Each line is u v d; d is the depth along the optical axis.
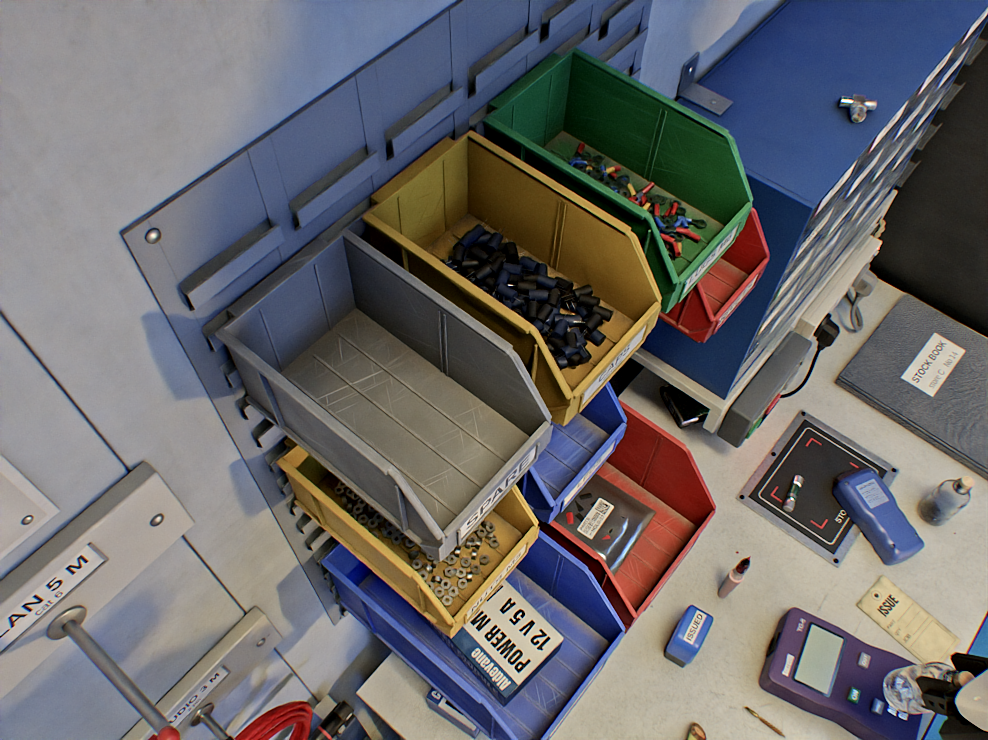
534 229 0.555
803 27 0.881
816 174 0.763
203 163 0.392
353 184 0.475
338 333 0.535
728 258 0.773
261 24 0.374
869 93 0.825
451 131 0.538
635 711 0.989
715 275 0.767
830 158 0.775
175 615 0.610
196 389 0.483
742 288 0.721
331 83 0.430
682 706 0.993
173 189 0.387
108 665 0.466
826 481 1.152
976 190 1.168
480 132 0.552
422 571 0.606
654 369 1.051
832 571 1.086
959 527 1.122
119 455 0.463
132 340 0.420
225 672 0.702
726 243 0.576
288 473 0.573
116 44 0.324
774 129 0.795
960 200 1.193
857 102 0.797
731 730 0.980
